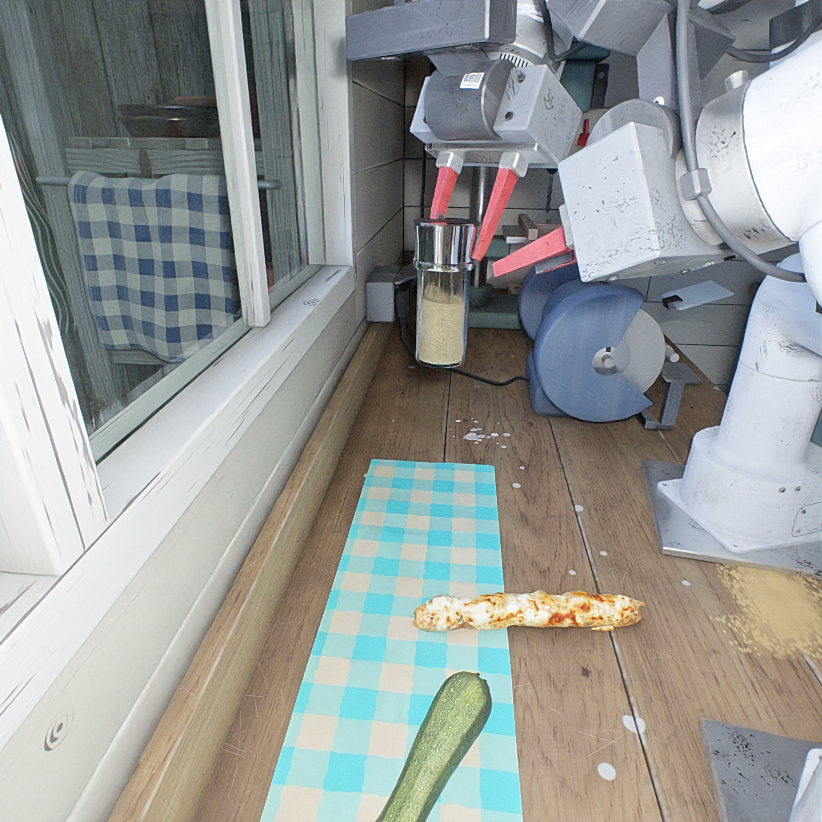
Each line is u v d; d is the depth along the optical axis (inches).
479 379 38.92
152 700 13.17
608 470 28.61
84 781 10.70
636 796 14.37
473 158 17.82
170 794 12.44
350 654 18.17
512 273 62.84
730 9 17.05
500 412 34.54
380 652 18.27
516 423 33.22
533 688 17.17
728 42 12.48
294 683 17.27
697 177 9.86
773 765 14.75
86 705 10.64
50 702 9.65
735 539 22.82
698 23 11.51
